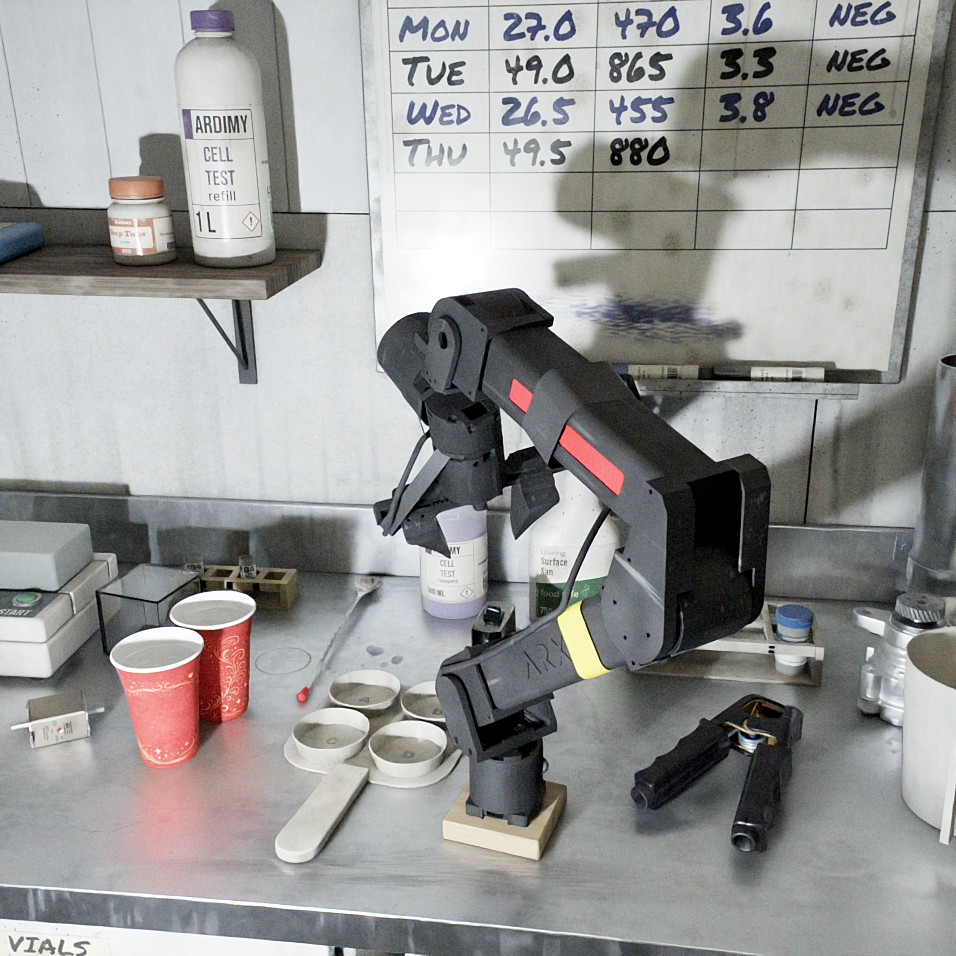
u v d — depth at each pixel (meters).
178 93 1.150
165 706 1.022
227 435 1.412
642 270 1.250
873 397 1.277
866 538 1.318
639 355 1.284
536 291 1.276
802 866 0.914
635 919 0.860
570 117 1.207
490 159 1.234
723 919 0.860
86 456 1.453
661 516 0.656
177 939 0.924
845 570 1.336
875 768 1.036
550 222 1.248
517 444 1.358
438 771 1.032
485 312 0.802
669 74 1.179
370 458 1.394
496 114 1.218
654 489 0.656
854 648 1.242
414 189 1.258
